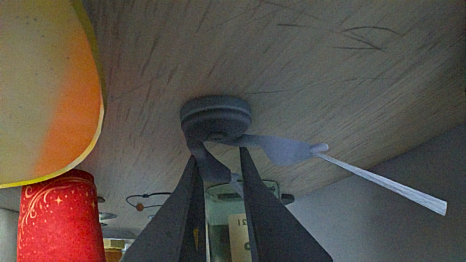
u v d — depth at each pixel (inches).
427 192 7.92
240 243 8.79
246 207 5.32
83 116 2.83
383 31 3.22
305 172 9.49
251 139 5.10
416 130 6.76
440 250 7.14
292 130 6.01
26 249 5.88
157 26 2.96
